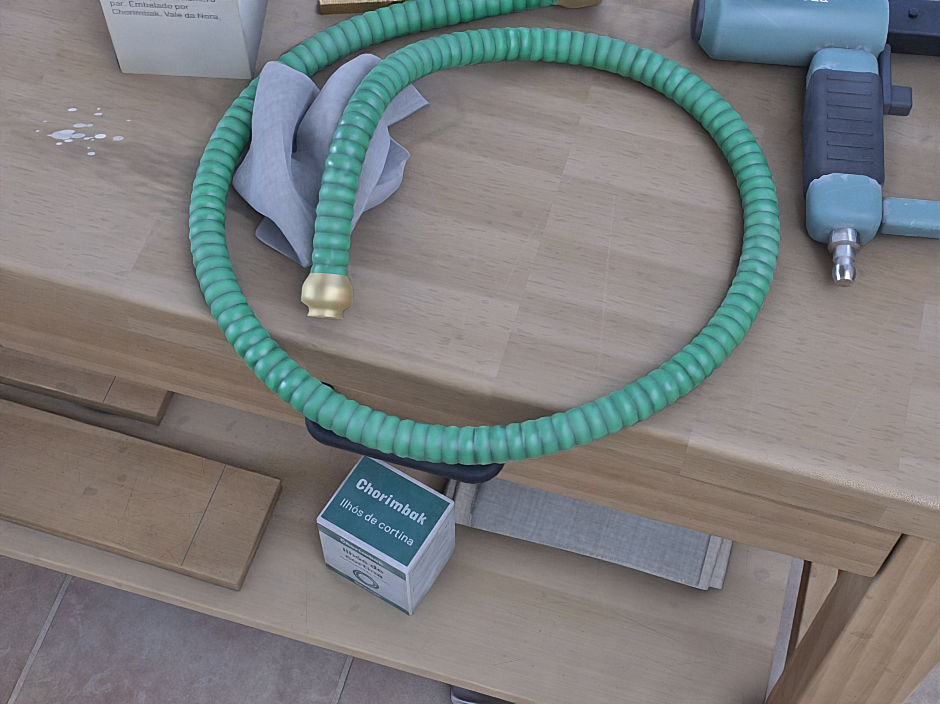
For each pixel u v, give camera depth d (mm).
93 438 1258
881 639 855
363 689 1430
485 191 721
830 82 715
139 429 1283
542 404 661
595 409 640
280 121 688
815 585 1233
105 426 1285
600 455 755
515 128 742
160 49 742
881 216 687
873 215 682
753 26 733
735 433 653
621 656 1179
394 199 718
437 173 727
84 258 700
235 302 668
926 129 742
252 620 1194
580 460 766
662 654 1180
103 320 716
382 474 1156
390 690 1429
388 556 1120
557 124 743
